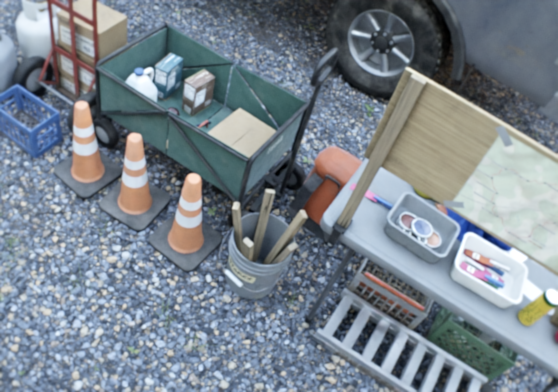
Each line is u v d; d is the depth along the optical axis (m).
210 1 3.755
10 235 2.168
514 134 1.129
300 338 2.154
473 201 1.308
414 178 1.374
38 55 2.750
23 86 2.573
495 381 2.206
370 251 1.603
